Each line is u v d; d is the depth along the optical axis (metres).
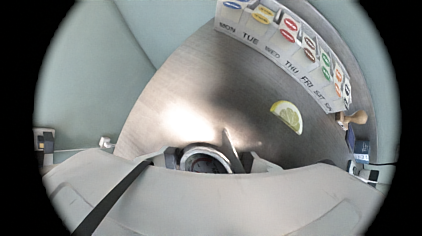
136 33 0.365
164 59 0.552
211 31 0.128
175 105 0.111
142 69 0.654
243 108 0.120
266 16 0.082
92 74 0.282
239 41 0.131
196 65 0.118
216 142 0.112
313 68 0.097
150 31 0.325
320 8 0.058
